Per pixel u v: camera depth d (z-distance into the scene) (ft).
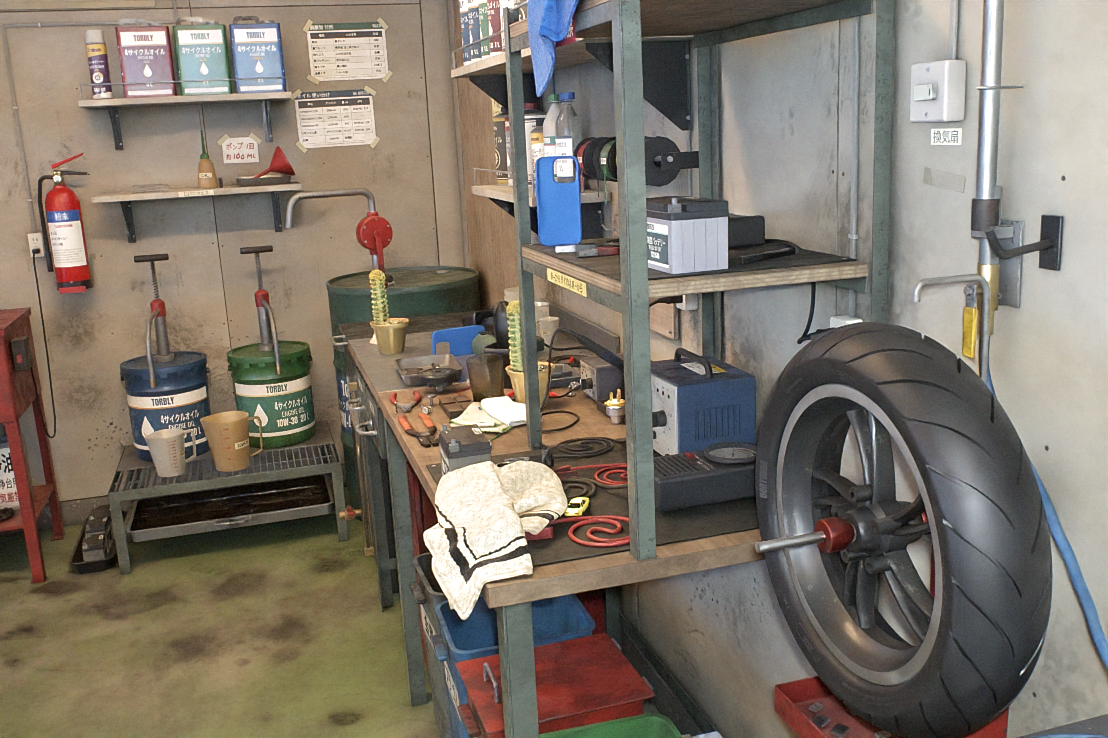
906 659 3.600
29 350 11.323
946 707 3.276
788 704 4.702
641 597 8.573
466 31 9.384
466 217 13.596
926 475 3.184
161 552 12.234
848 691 3.792
